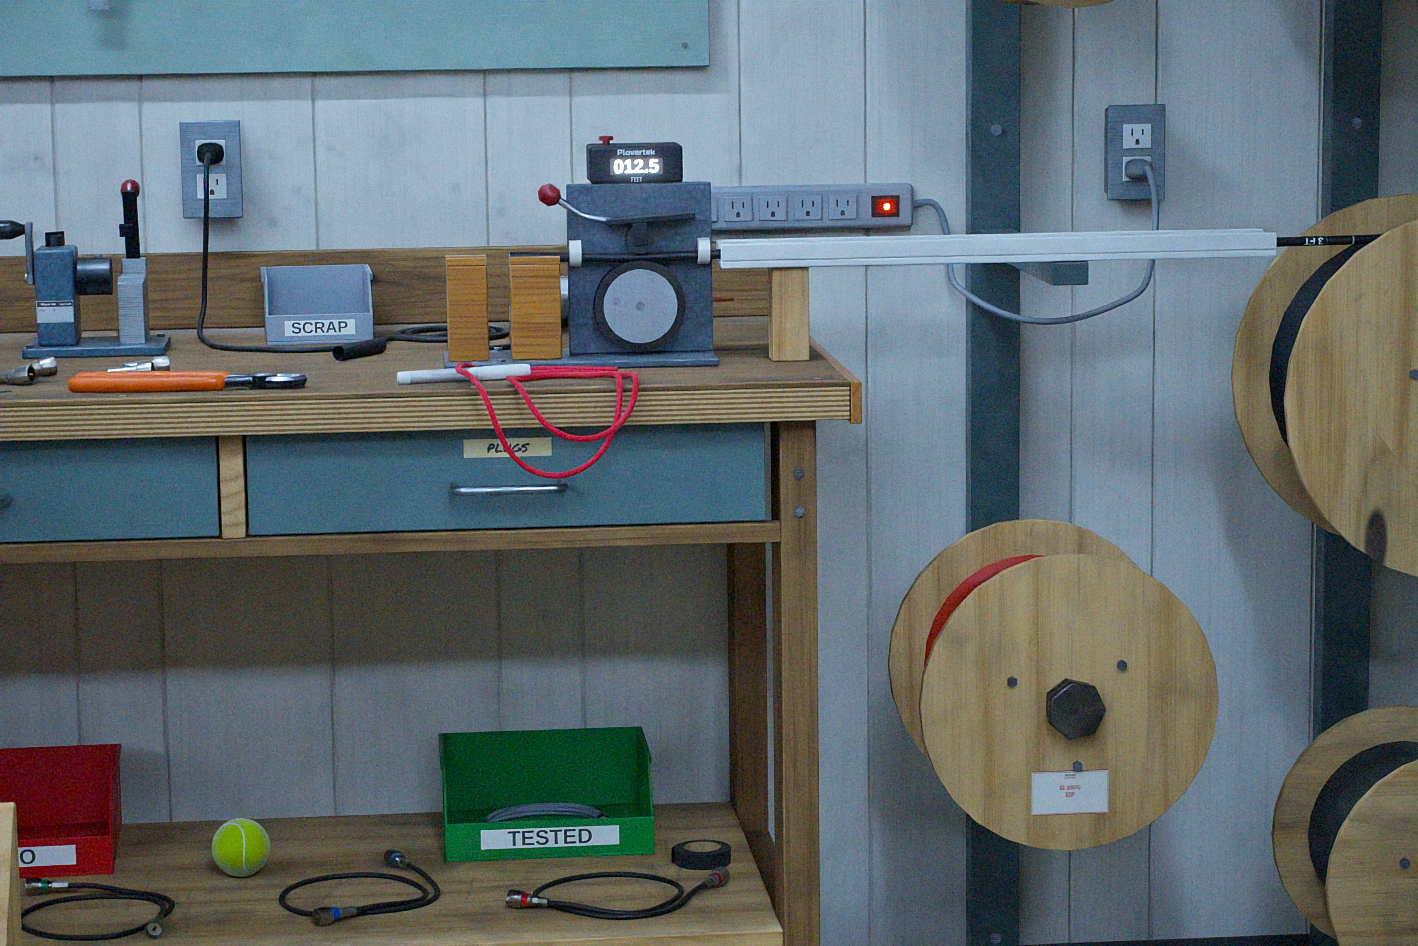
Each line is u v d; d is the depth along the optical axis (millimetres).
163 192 3898
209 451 3344
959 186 3987
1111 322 4031
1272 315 3770
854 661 4066
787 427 3393
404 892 3647
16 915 2288
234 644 3989
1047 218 4003
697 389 3337
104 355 3631
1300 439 3560
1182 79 3993
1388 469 3575
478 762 3974
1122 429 4053
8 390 3358
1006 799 3591
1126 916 4151
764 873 3773
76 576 3959
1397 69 4016
